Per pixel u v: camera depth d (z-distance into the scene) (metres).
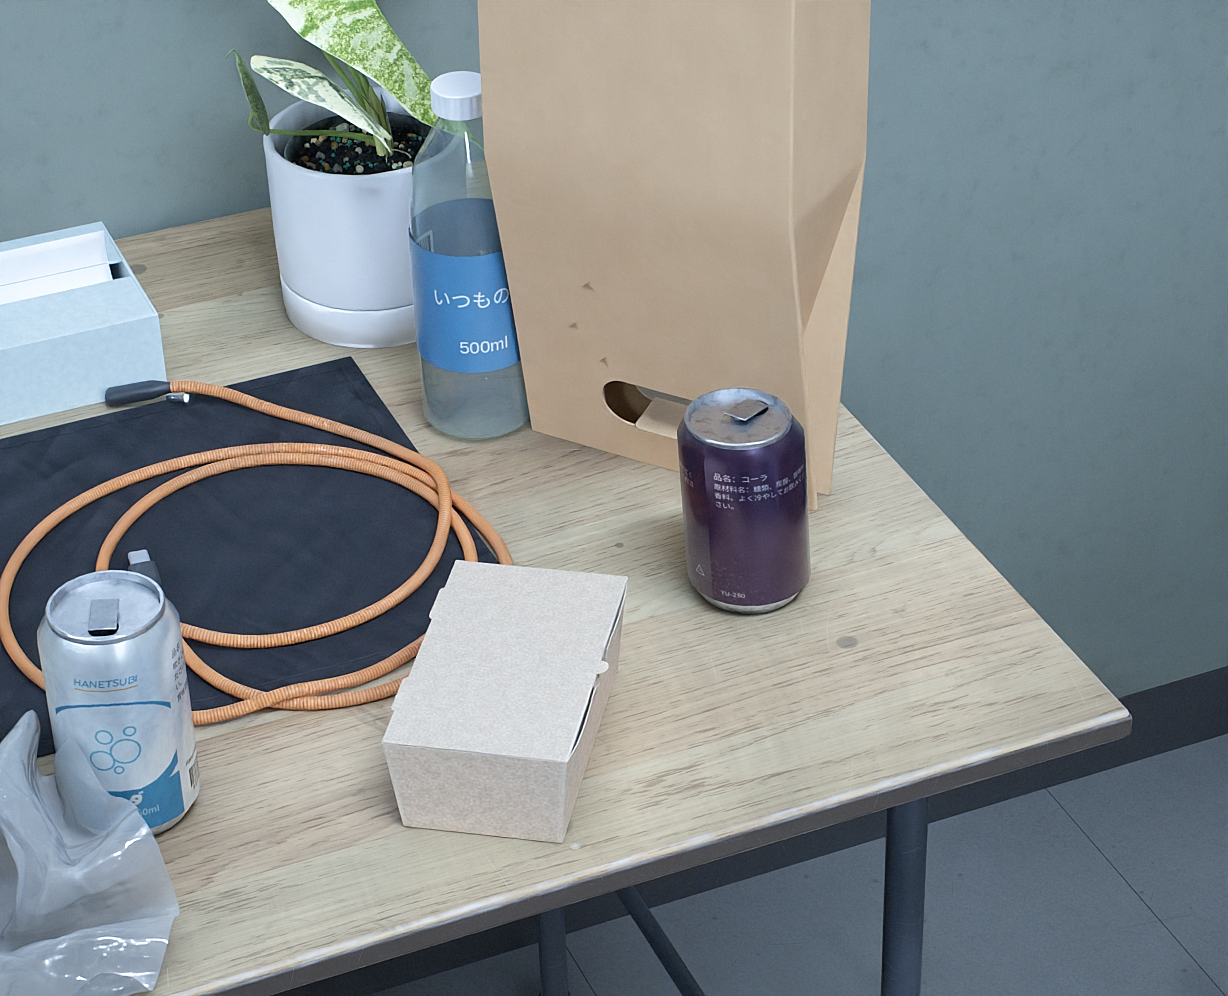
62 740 1.424
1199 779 2.594
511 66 1.569
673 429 1.691
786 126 1.502
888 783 1.476
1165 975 2.397
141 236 1.946
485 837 1.449
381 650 1.572
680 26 1.503
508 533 1.659
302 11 1.734
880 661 1.555
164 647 1.399
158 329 1.771
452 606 1.508
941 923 2.452
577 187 1.591
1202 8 2.214
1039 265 2.281
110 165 1.930
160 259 1.921
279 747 1.510
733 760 1.492
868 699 1.530
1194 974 2.397
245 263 1.914
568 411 1.717
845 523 1.659
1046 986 2.389
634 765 1.491
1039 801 2.575
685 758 1.494
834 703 1.528
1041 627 1.576
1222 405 2.435
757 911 2.469
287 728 1.522
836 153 1.560
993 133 2.198
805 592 1.607
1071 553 2.455
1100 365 2.359
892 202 2.194
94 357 1.764
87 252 1.810
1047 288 2.296
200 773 1.494
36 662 1.572
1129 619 2.523
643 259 1.602
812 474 1.651
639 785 1.478
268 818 1.465
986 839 2.536
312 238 1.788
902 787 1.479
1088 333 2.337
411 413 1.763
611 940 2.444
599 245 1.612
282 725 1.524
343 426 1.739
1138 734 2.599
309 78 1.706
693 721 1.518
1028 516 2.414
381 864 1.435
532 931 2.435
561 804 1.425
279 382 1.793
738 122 1.515
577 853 1.437
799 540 1.571
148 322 1.766
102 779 1.424
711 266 1.580
